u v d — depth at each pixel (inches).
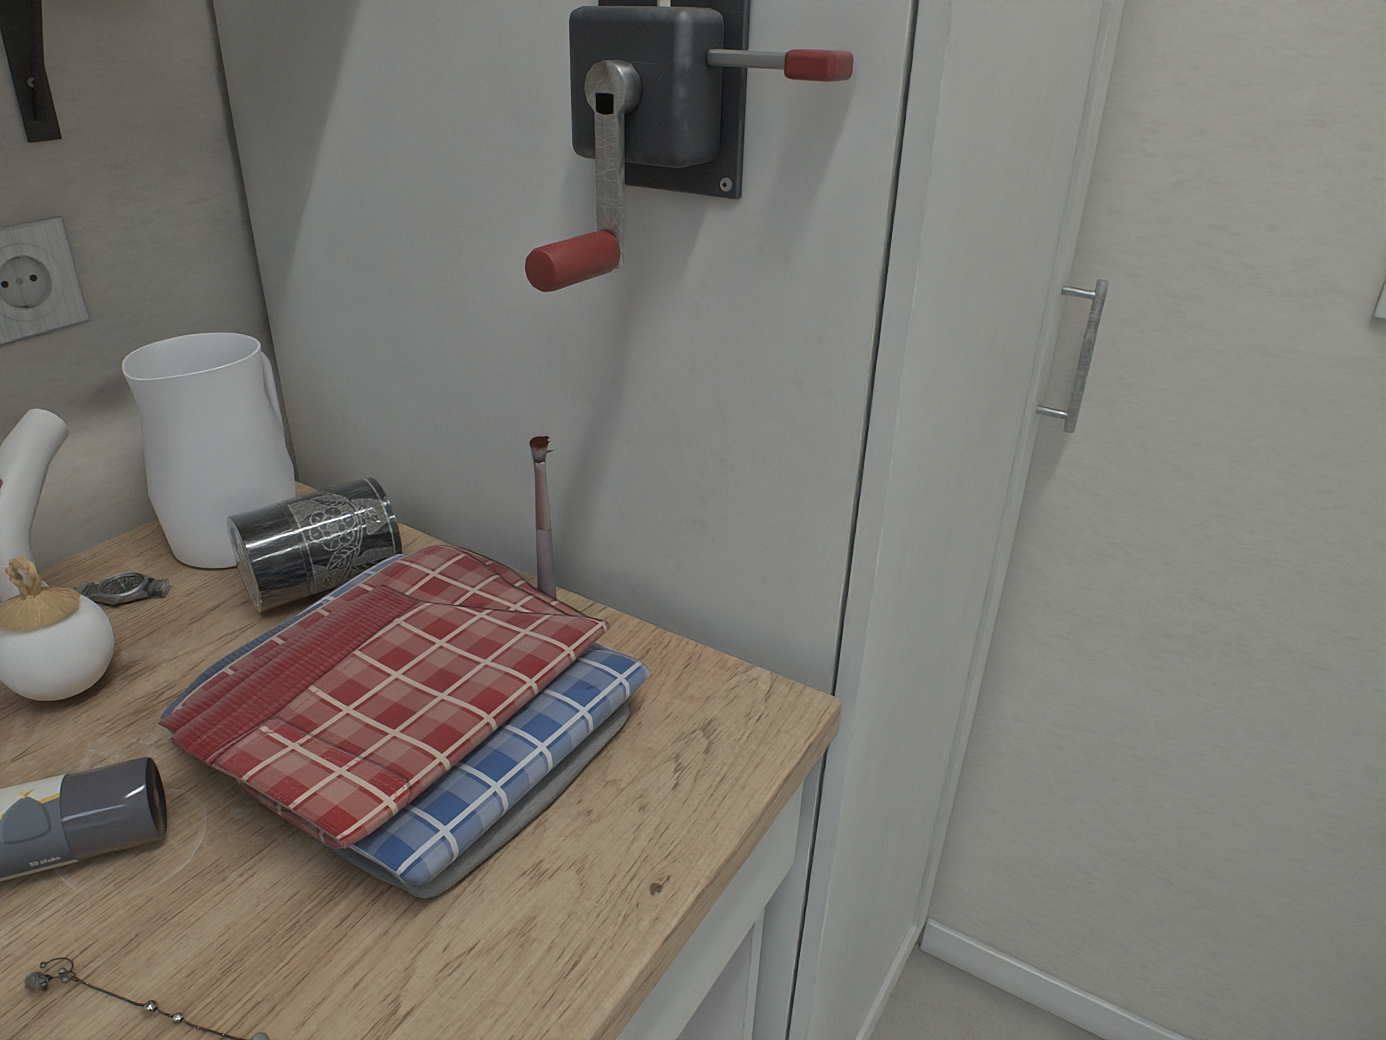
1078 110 30.72
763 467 23.54
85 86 25.83
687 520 25.66
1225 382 35.13
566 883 18.39
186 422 25.92
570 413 26.45
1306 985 43.42
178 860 18.50
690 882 18.49
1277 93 30.51
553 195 23.66
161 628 25.51
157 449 26.33
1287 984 43.97
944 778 46.47
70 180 26.24
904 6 17.33
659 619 27.88
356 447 32.87
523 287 25.49
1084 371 35.96
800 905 29.75
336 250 29.17
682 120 18.79
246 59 27.92
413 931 17.28
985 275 25.65
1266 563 36.93
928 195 18.66
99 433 29.13
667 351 23.70
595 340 24.85
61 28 24.82
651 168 21.51
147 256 28.90
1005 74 22.15
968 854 51.83
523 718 19.96
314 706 19.36
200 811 19.69
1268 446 35.18
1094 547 40.70
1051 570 42.26
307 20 25.86
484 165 24.49
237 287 31.96
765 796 20.60
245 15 27.17
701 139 19.41
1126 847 45.96
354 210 27.97
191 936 16.95
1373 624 35.55
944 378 24.80
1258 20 29.96
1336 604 36.04
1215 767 41.64
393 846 16.84
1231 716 40.28
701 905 18.61
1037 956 52.10
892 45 17.74
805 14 18.39
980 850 51.24
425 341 28.59
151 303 29.45
